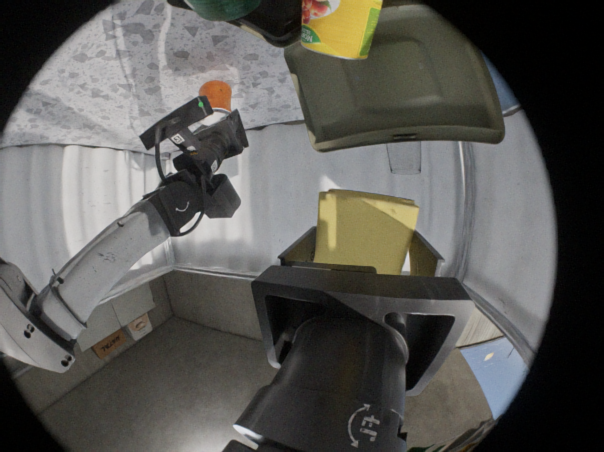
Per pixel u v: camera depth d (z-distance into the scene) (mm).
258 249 663
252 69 243
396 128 138
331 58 142
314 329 67
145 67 168
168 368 1383
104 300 443
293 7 83
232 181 634
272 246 625
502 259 212
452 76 61
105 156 435
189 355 1607
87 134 292
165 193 190
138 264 633
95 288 117
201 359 1568
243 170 610
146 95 252
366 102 148
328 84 170
